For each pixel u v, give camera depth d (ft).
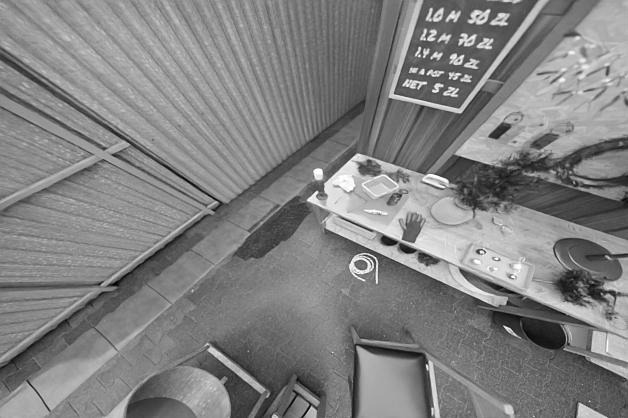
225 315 4.930
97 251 4.496
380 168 3.851
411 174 3.854
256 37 4.234
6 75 2.381
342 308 4.948
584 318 2.458
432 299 5.005
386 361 3.178
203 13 3.346
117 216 4.347
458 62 2.107
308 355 4.443
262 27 4.216
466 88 2.283
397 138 4.075
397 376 3.053
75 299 4.751
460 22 1.839
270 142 6.588
